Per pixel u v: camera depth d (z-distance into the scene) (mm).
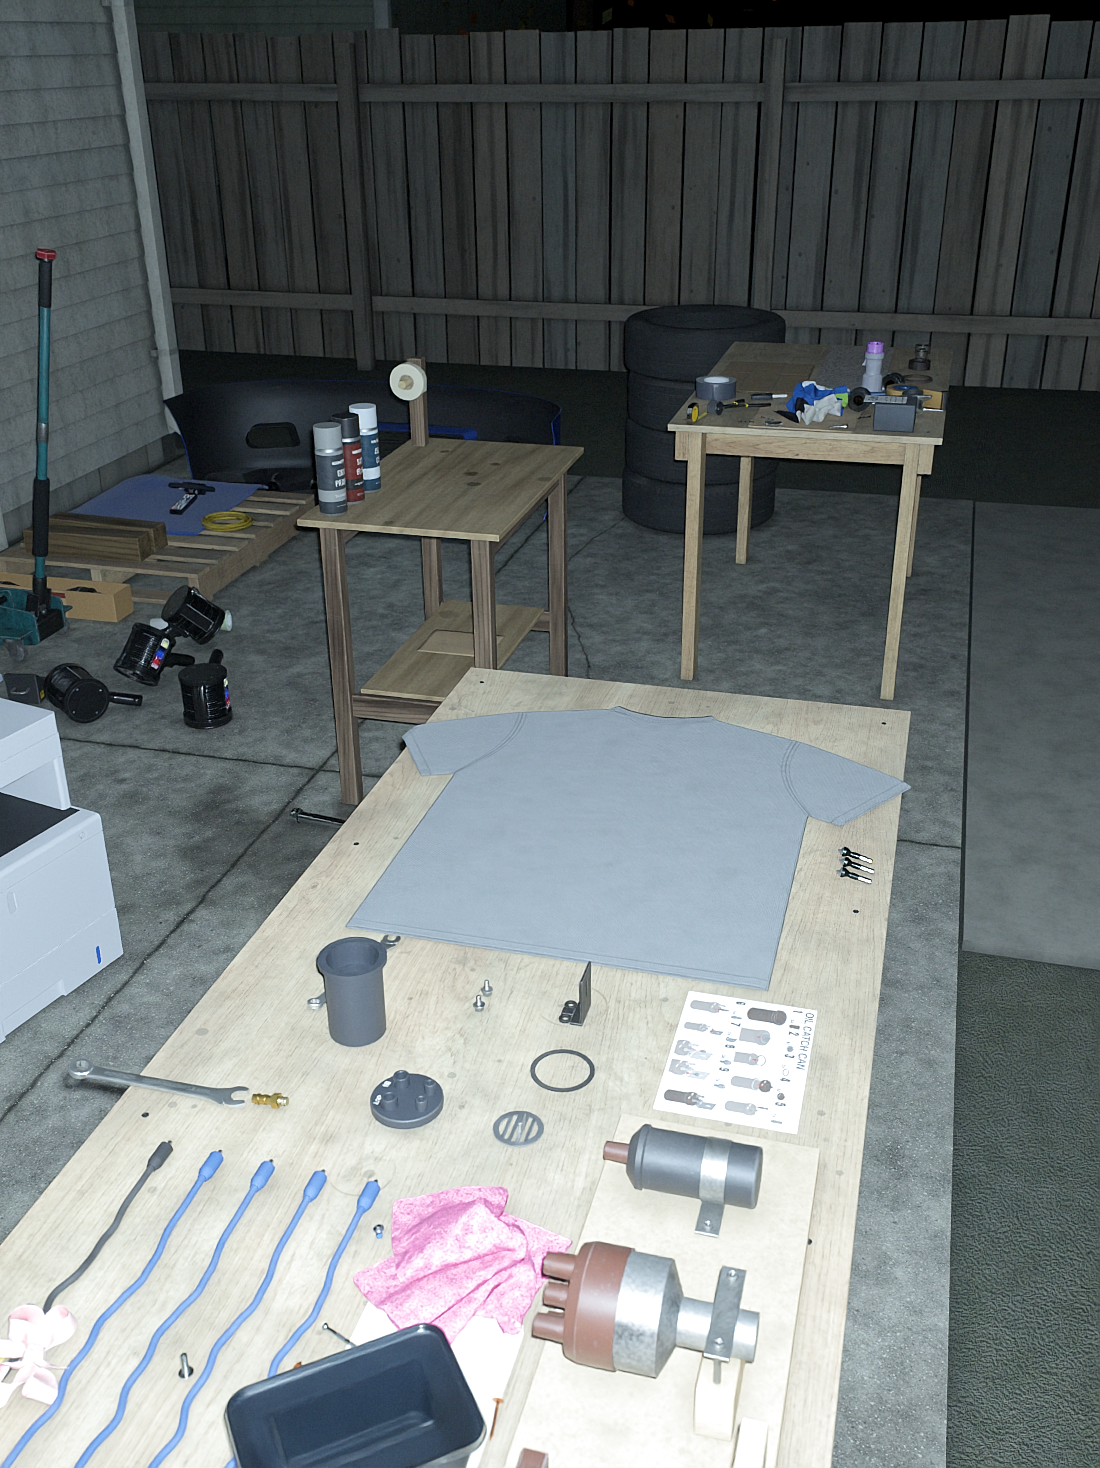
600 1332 1116
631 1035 1606
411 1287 1259
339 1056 1578
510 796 2103
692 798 2092
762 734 2280
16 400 5675
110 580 5193
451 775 2175
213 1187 1402
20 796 3068
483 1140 1456
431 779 2164
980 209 7661
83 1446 1152
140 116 6162
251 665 4606
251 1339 1240
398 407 6468
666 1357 1128
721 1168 1317
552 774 2165
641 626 4876
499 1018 1636
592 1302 1121
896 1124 2644
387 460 3875
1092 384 7878
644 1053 1577
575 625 4891
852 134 7673
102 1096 2738
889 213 7790
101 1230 1355
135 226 6351
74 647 4756
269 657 4664
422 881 1894
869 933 1783
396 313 8747
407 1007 1656
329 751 4044
